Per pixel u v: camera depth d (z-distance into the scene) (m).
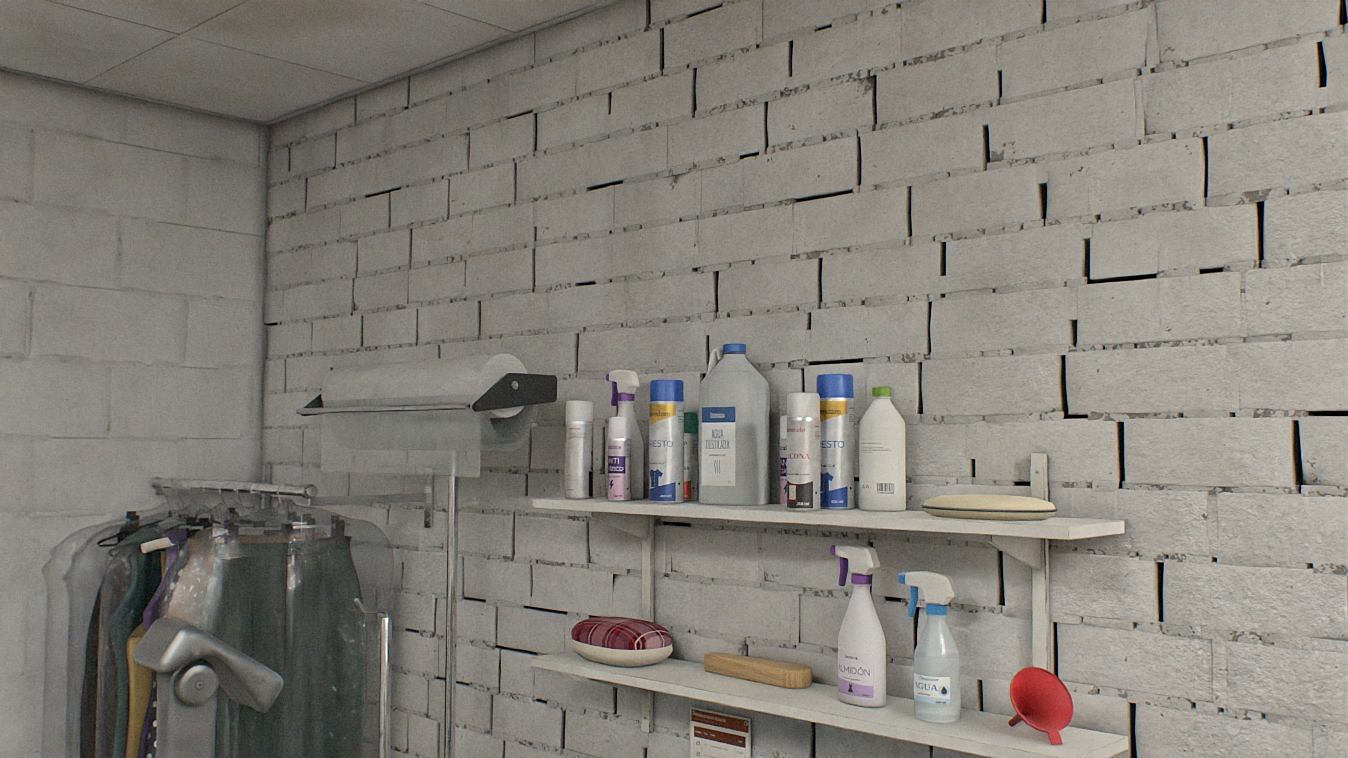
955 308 2.053
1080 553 1.885
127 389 3.373
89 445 3.295
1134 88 1.858
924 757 2.061
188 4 2.690
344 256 3.380
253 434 3.640
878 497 2.035
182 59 3.075
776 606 2.289
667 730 2.472
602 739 2.599
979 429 2.013
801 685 2.143
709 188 2.452
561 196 2.760
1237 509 1.728
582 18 2.740
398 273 3.196
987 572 1.991
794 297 2.291
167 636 1.315
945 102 2.083
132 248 3.396
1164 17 1.828
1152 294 1.823
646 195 2.573
